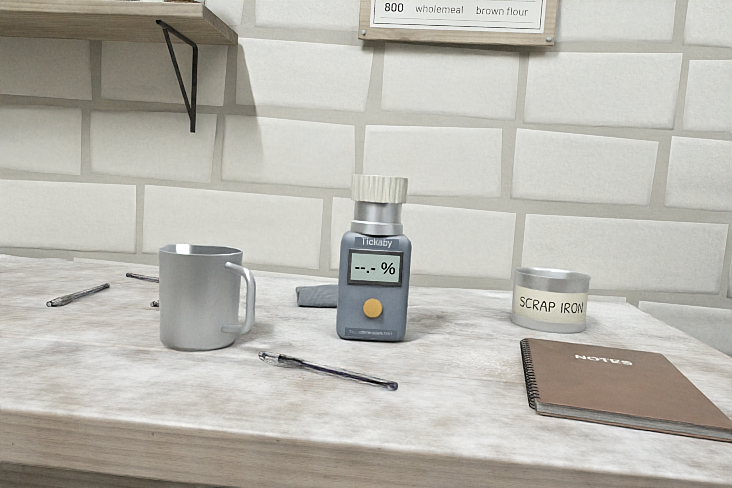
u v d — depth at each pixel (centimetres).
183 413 41.1
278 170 102.6
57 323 63.0
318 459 38.5
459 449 38.1
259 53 101.2
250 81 101.8
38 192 107.4
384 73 99.4
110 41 103.4
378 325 62.7
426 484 37.9
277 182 102.8
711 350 69.0
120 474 40.0
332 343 61.8
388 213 62.1
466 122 99.0
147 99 103.9
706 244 96.7
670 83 94.9
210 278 55.2
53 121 106.0
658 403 46.0
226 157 103.3
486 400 47.5
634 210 97.6
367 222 62.0
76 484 44.7
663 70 94.8
